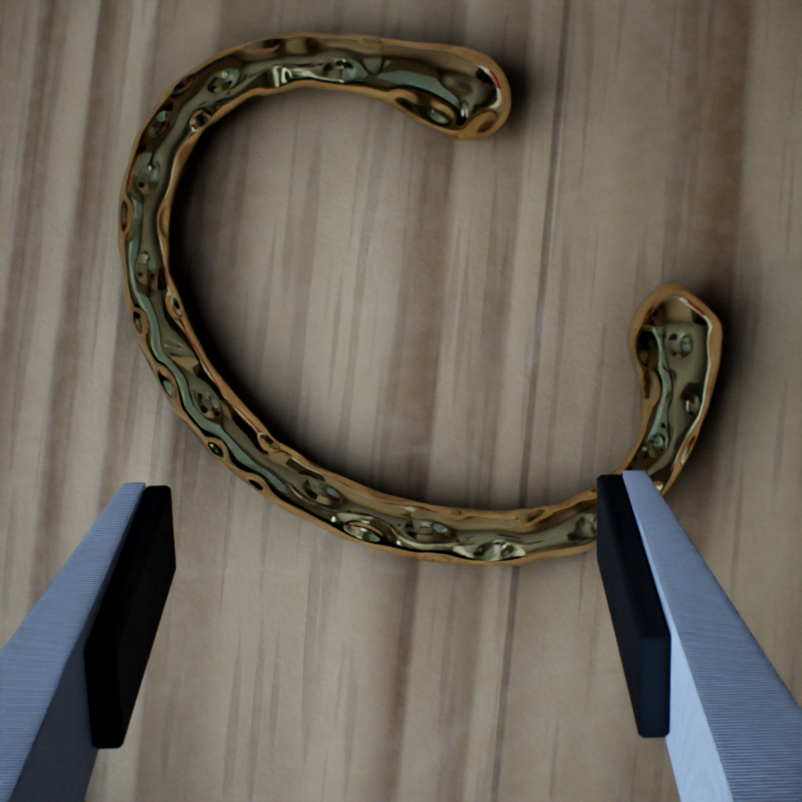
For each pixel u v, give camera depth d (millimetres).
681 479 228
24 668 122
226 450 221
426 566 227
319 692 225
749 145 230
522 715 226
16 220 228
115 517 150
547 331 229
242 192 229
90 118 229
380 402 228
